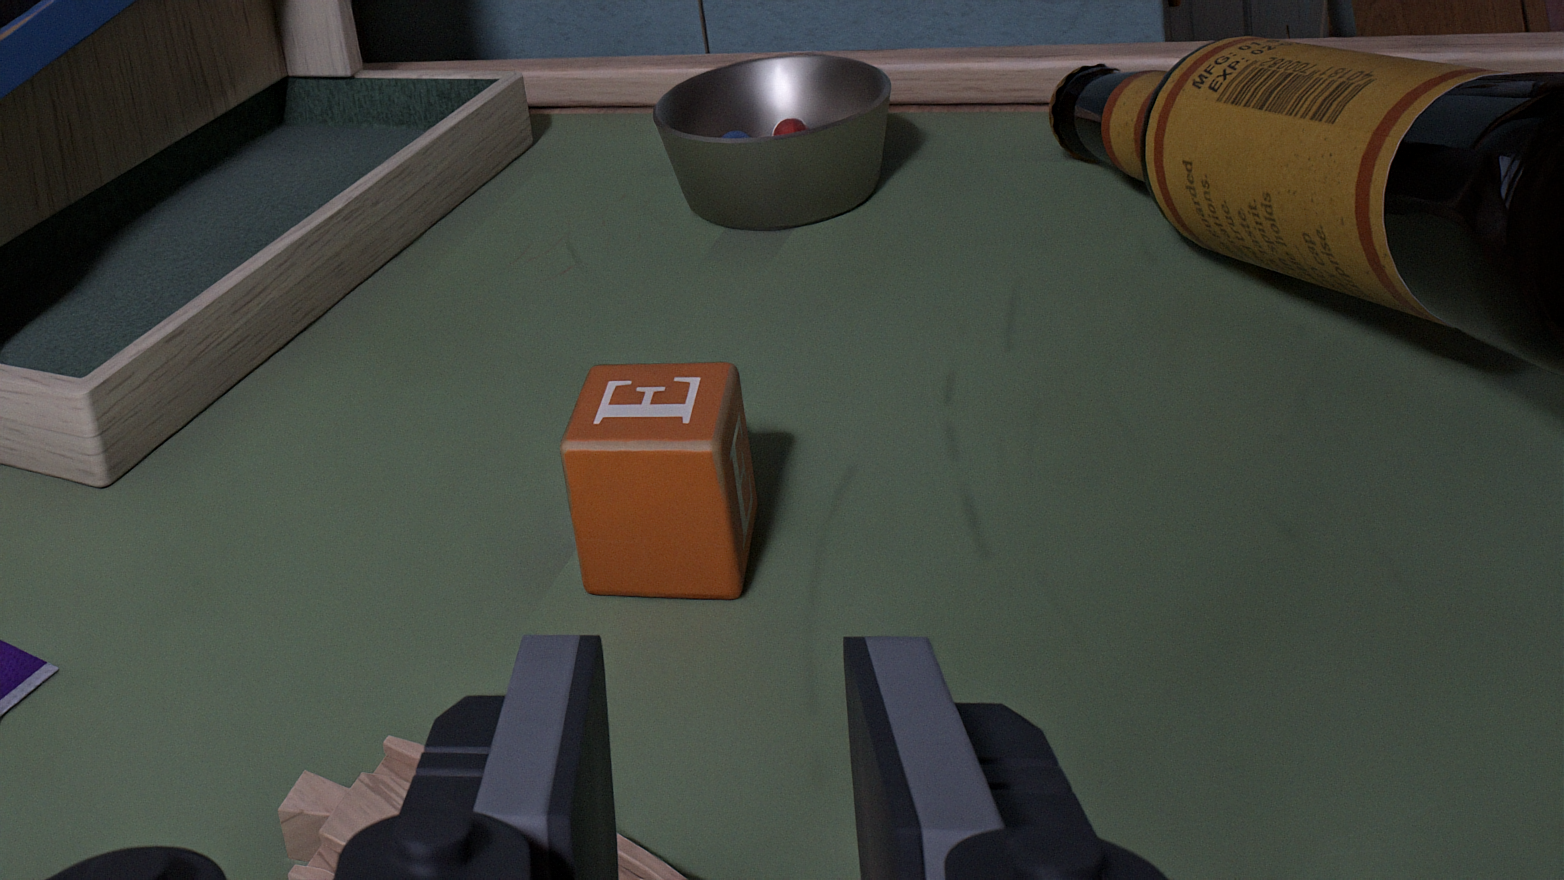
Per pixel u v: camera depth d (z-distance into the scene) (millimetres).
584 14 927
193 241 665
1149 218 523
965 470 415
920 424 439
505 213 643
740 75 637
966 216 552
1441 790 294
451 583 416
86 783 374
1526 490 364
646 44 911
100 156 676
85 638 429
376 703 378
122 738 386
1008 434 426
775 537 405
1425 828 287
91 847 354
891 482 417
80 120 668
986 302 494
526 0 945
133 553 463
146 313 605
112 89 682
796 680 355
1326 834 290
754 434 452
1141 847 296
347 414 514
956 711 117
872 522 403
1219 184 445
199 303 538
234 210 690
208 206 702
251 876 335
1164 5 764
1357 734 310
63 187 660
